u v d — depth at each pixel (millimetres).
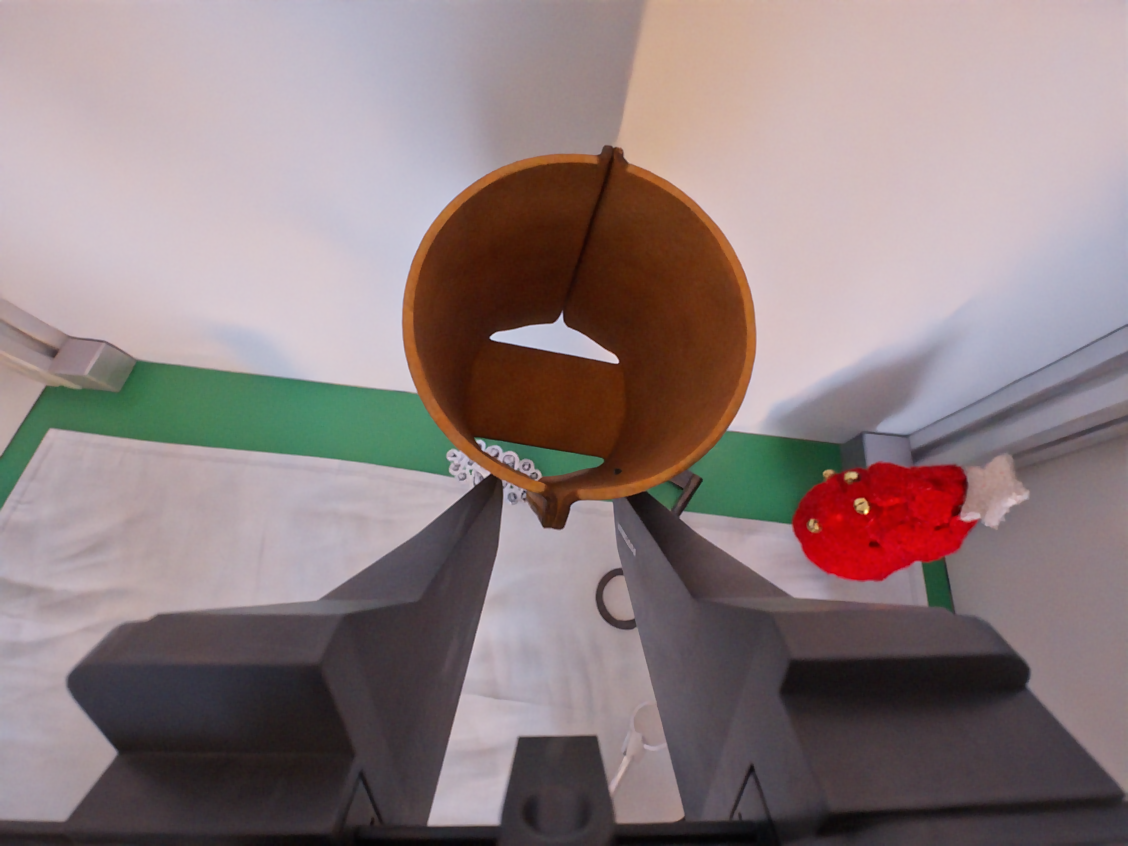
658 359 150
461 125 174
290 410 413
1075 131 146
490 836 52
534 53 148
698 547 85
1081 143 149
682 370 130
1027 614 292
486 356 188
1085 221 175
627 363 183
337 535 368
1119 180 158
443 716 84
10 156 214
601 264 137
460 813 296
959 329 244
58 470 387
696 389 117
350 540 367
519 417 186
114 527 368
